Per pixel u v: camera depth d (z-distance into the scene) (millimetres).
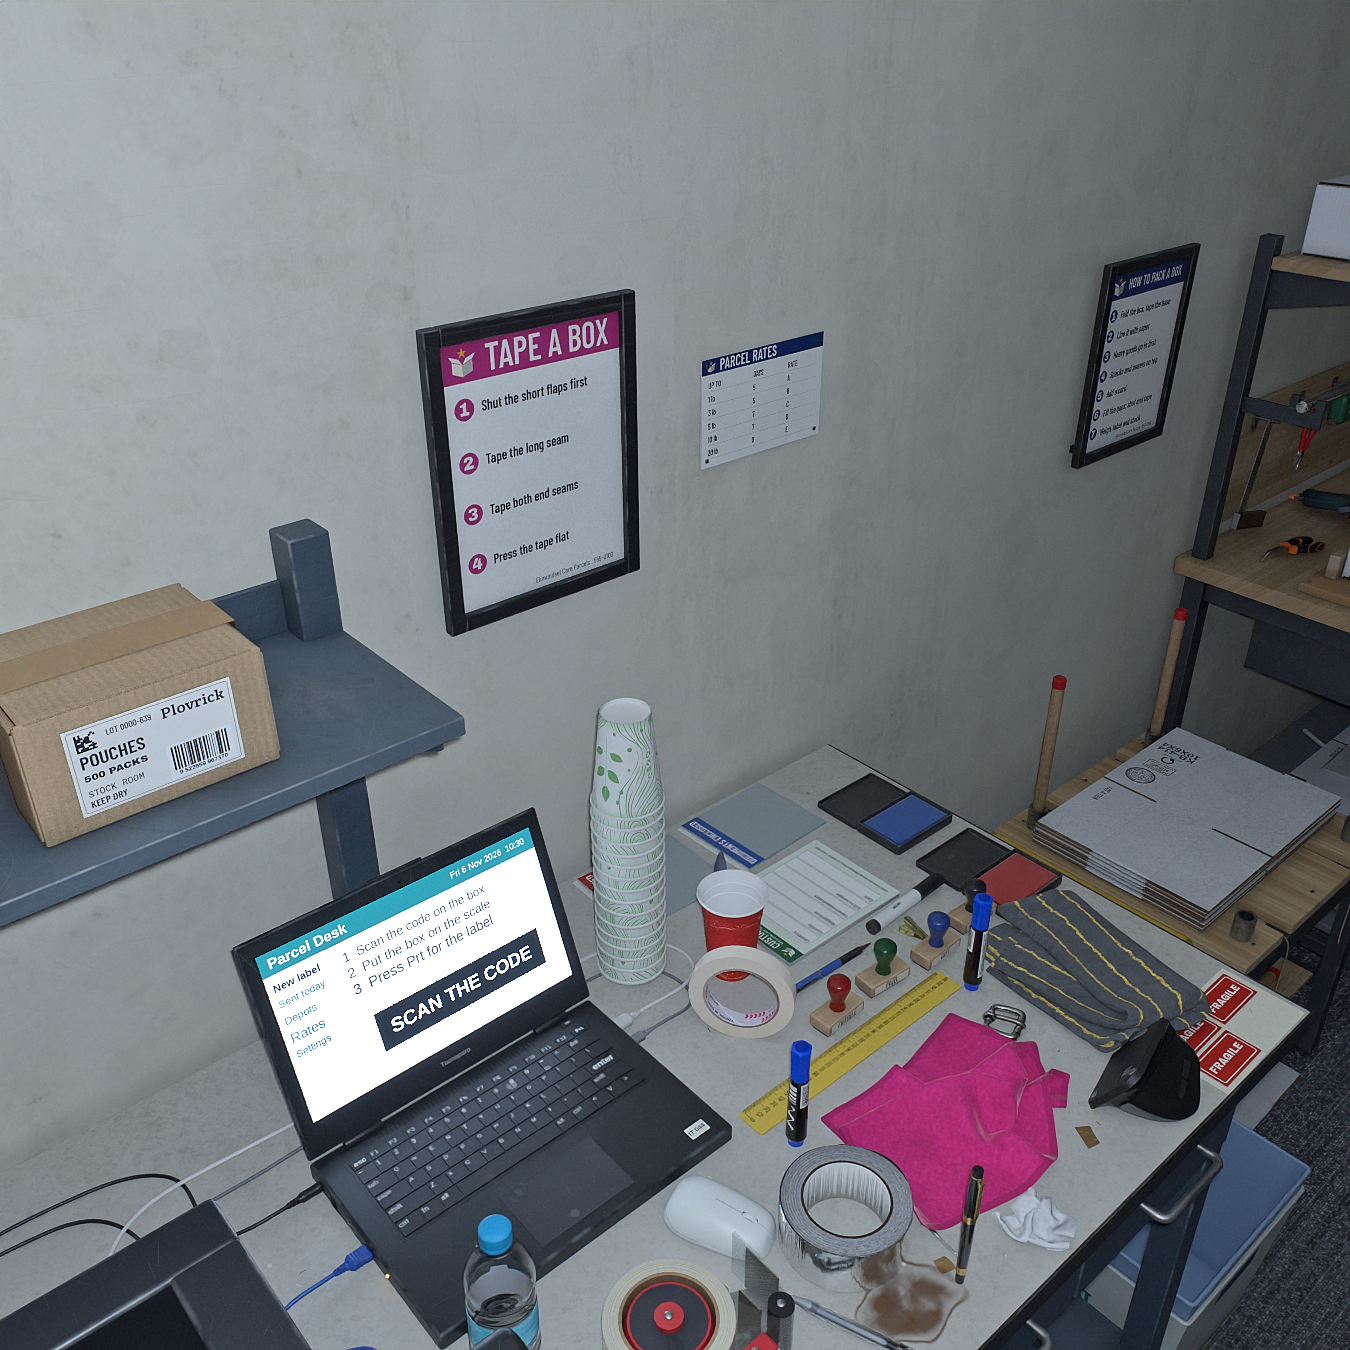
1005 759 2284
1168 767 2331
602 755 1291
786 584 1685
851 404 1636
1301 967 2397
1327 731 3131
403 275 1155
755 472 1564
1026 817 2270
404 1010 1234
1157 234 1966
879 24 1423
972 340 1755
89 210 964
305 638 1154
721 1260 1122
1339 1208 2166
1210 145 1971
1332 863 2153
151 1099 1282
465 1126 1222
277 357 1105
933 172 1574
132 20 935
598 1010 1358
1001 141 1637
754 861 1610
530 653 1430
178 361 1050
